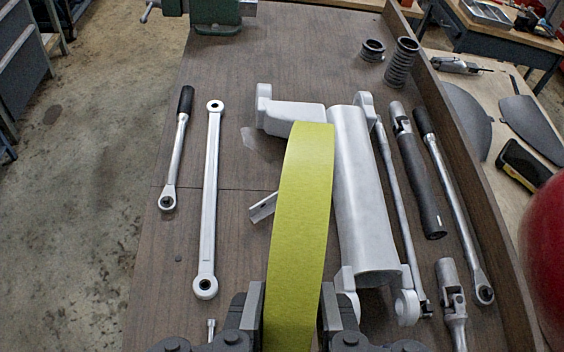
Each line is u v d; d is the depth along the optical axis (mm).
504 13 1466
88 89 1976
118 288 1305
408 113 807
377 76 884
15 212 1430
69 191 1541
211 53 862
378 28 1049
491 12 1354
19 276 1257
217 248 549
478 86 1123
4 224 1384
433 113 793
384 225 514
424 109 773
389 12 1049
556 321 524
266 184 635
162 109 1934
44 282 1265
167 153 653
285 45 920
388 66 840
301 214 117
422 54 857
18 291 1219
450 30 1476
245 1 884
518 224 700
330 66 884
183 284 506
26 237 1368
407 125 721
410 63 802
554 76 2881
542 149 934
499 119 1024
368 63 916
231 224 578
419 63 862
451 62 1117
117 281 1322
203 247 530
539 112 1026
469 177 647
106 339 1177
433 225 578
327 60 899
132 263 1378
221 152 669
